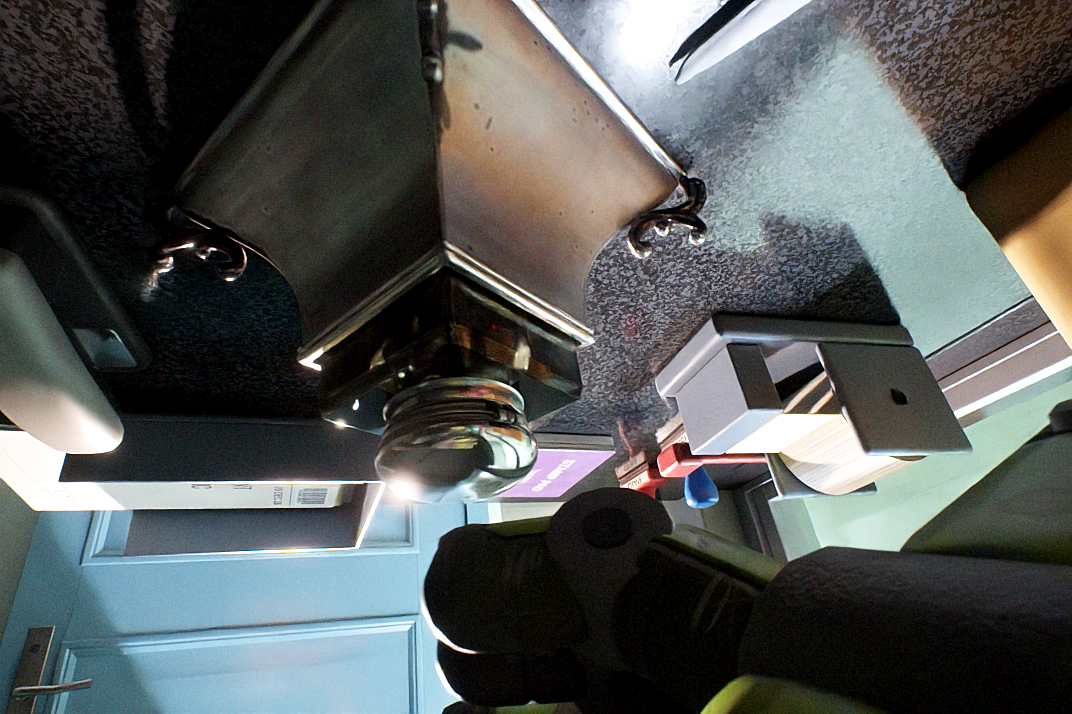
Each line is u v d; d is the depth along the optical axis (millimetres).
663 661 55
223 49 171
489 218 168
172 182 209
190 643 1223
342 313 172
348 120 168
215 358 308
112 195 211
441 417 149
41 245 206
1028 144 238
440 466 149
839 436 326
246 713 1198
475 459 149
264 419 354
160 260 194
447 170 158
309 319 184
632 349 352
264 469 339
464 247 154
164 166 203
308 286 188
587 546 63
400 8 150
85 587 1213
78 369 225
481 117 166
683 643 53
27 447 334
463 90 160
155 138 193
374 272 166
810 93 208
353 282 173
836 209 263
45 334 204
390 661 1336
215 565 1313
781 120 217
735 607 52
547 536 66
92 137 191
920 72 206
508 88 168
